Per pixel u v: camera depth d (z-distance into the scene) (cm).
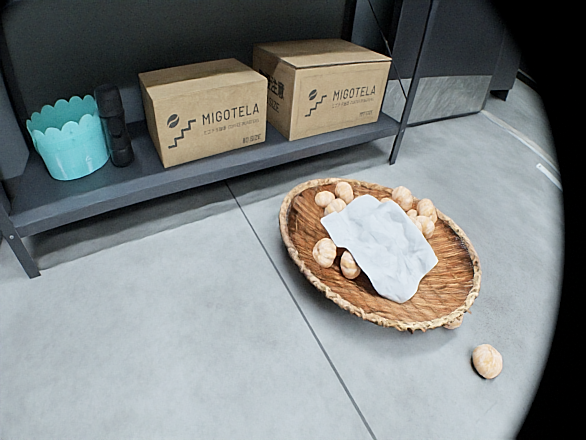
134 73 82.4
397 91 105.9
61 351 51.3
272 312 58.3
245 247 70.8
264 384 48.6
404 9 86.4
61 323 55.4
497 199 87.2
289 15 92.1
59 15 65.4
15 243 56.4
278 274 65.0
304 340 54.2
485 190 90.5
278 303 59.8
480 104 136.5
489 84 130.8
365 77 79.7
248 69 75.7
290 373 49.9
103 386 47.4
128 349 52.3
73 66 73.9
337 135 83.7
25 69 68.3
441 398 46.1
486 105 154.1
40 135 58.3
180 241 71.9
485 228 77.0
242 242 71.9
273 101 83.2
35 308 57.4
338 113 82.8
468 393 46.3
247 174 93.3
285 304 59.7
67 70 73.7
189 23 81.2
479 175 97.1
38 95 73.4
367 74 79.4
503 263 67.6
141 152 75.6
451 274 58.7
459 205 84.1
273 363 51.2
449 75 113.8
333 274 60.3
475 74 121.2
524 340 52.4
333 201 70.4
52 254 68.2
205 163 71.9
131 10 72.8
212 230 74.8
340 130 86.1
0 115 70.9
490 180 95.2
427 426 43.2
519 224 78.7
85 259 67.3
